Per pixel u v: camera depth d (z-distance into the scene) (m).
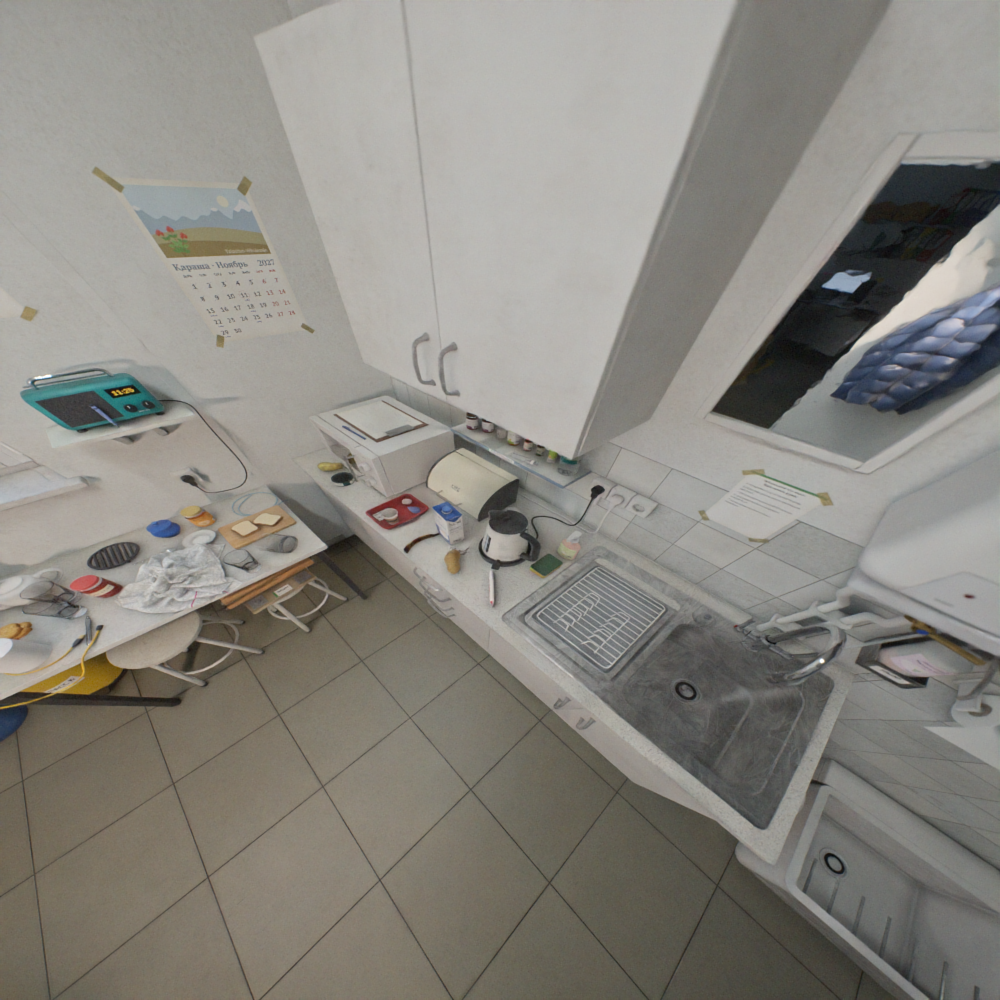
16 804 1.226
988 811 0.901
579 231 0.400
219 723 1.427
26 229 0.728
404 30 0.385
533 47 0.324
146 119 0.725
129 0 0.630
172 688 1.519
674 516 0.956
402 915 1.066
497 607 1.008
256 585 1.413
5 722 1.351
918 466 0.545
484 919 1.064
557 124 0.349
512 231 0.454
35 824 1.190
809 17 0.286
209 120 0.775
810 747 0.772
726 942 1.045
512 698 1.531
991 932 0.942
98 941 1.012
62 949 1.000
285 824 1.209
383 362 0.928
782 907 1.101
